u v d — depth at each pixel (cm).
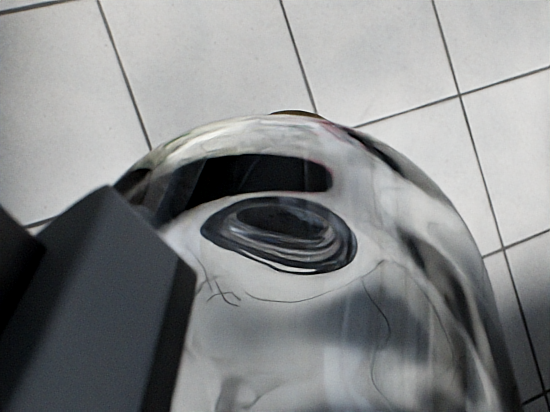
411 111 129.7
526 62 138.9
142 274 5.3
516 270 138.6
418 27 130.1
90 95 109.3
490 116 136.0
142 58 112.1
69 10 108.1
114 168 110.7
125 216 5.6
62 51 107.8
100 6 109.8
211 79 116.2
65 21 107.9
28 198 106.3
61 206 108.0
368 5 126.3
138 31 111.9
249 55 118.5
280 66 120.5
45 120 107.0
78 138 108.8
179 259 5.8
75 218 5.7
